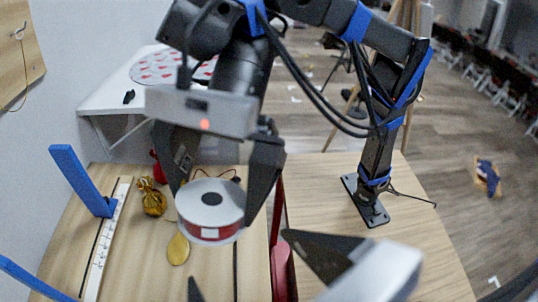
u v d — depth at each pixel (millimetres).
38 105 427
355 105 2534
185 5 187
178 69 169
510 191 1443
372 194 557
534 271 134
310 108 2445
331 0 223
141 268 418
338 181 671
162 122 224
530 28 3081
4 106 305
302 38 4601
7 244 277
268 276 430
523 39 3391
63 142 529
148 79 720
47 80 454
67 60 529
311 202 612
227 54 233
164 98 169
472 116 2502
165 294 380
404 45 292
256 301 386
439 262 436
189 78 171
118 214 507
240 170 670
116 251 439
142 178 482
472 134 2166
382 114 397
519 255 941
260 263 454
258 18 211
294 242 201
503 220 1221
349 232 535
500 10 4833
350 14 238
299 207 599
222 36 212
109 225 478
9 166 325
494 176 1532
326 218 571
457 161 1810
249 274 432
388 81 350
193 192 250
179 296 381
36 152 419
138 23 979
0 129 304
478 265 994
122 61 871
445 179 1639
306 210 592
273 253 1099
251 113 162
